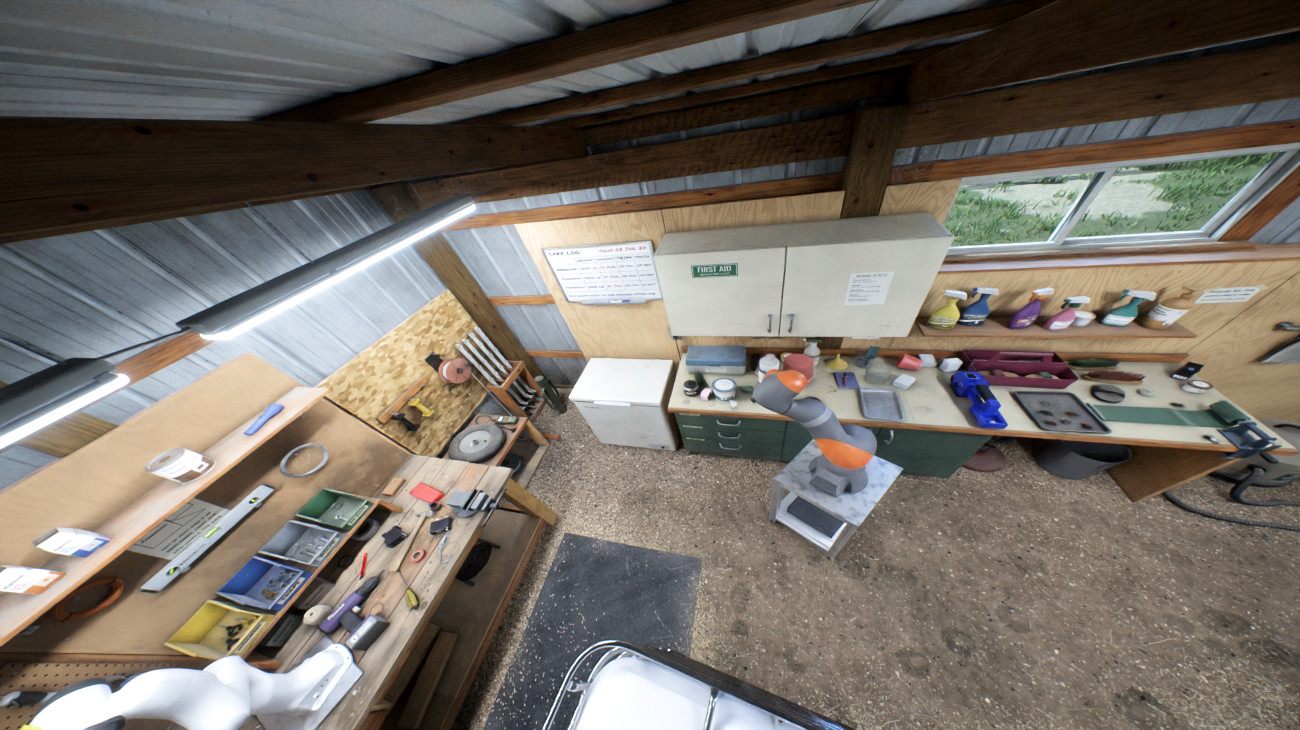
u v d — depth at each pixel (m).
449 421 2.680
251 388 1.516
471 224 2.313
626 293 2.315
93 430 1.164
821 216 1.682
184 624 1.341
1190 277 1.555
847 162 1.559
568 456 3.007
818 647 1.784
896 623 1.805
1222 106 1.210
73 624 1.129
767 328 1.913
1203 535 1.874
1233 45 1.152
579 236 2.056
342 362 2.039
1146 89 1.216
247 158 0.603
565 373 3.598
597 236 2.031
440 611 2.022
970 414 1.837
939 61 1.088
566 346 3.204
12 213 0.415
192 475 1.254
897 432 1.962
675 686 1.051
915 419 1.869
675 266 1.725
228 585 1.452
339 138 0.735
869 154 1.449
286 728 1.256
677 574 2.152
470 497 1.771
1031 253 1.714
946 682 1.616
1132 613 1.690
